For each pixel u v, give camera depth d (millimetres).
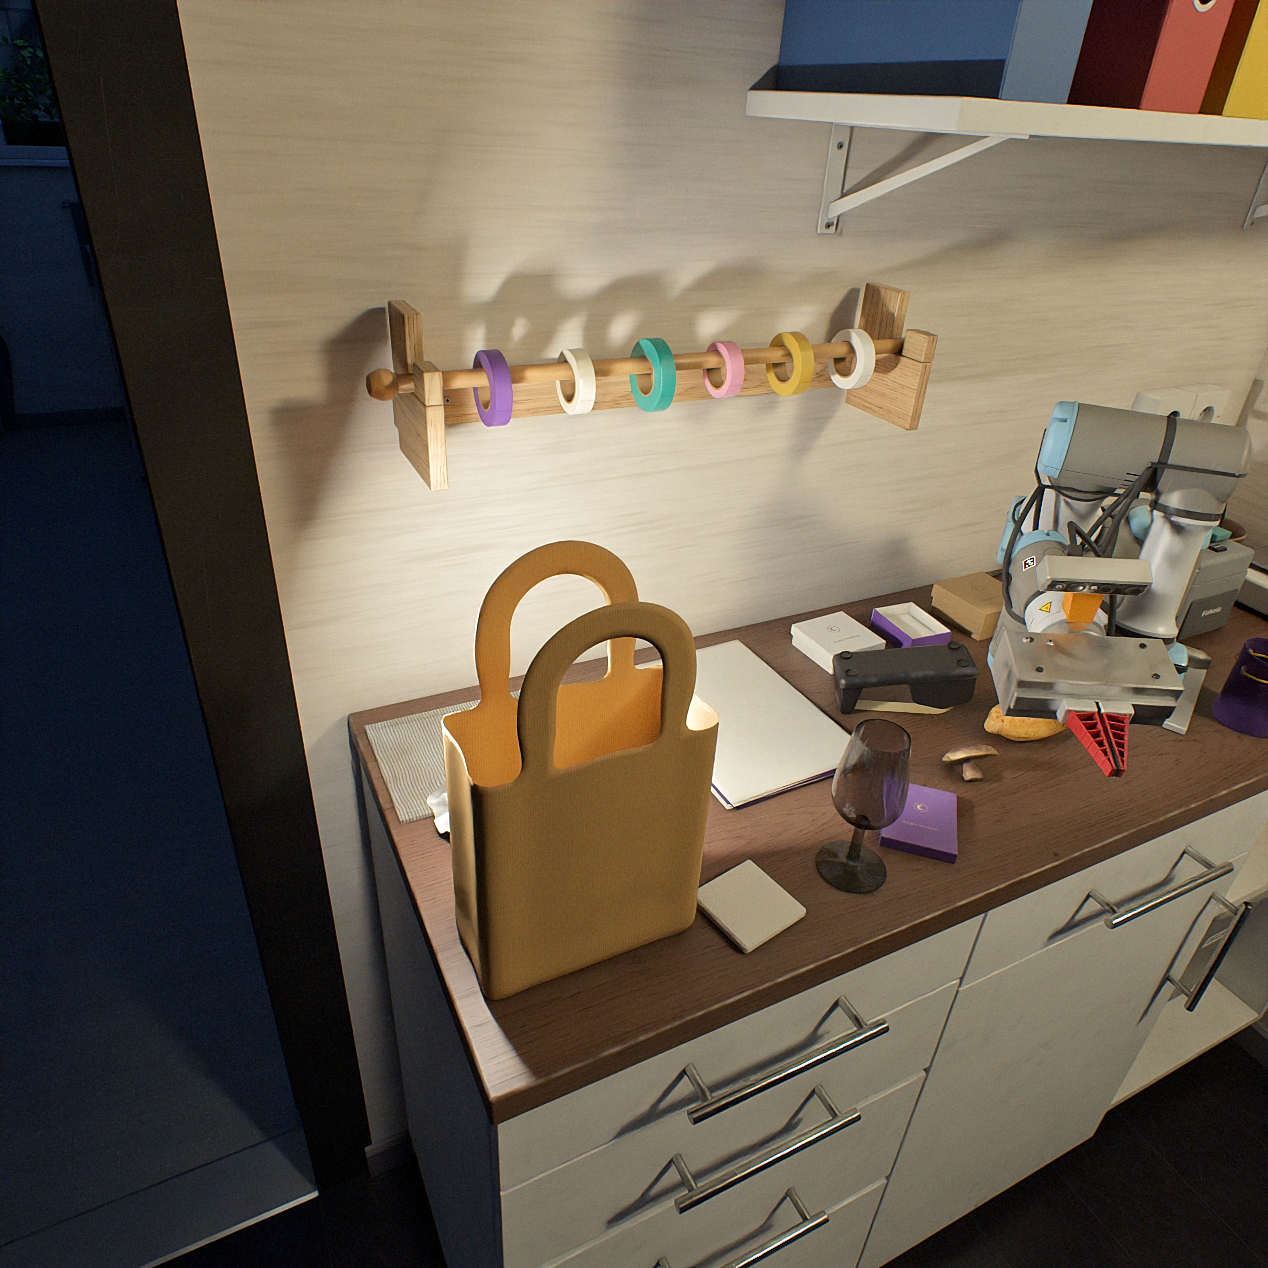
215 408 789
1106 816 909
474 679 1057
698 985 709
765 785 911
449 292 832
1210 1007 1653
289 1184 1404
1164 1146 1532
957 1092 1066
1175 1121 1572
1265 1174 1500
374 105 734
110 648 2681
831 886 807
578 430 961
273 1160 1434
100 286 824
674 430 1016
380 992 1242
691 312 954
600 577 645
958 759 931
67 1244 1316
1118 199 1151
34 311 4060
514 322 873
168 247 717
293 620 919
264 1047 1603
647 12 793
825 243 987
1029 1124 1260
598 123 819
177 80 669
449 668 1034
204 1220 1353
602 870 664
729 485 1090
